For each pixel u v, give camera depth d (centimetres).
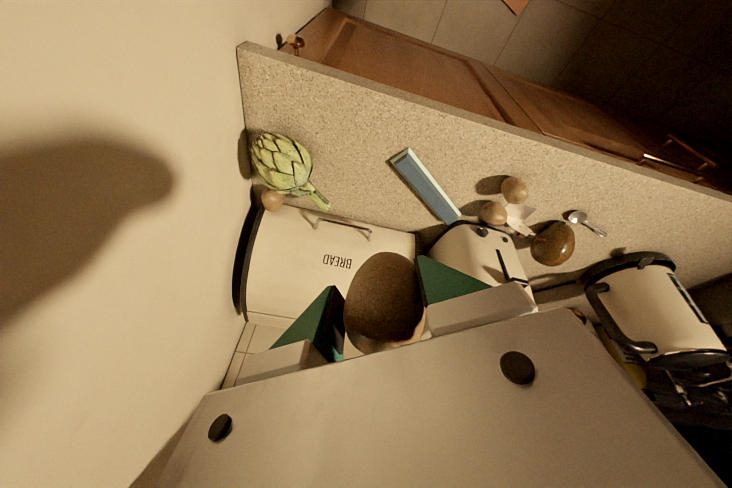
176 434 40.3
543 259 51.9
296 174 37.9
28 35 12.9
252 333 67.3
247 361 9.5
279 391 6.9
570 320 5.3
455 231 52.7
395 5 95.3
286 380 7.1
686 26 94.6
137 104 20.1
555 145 41.2
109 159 18.7
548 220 52.5
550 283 70.6
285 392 6.8
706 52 100.0
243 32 34.3
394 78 54.4
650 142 80.0
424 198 48.1
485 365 5.2
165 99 22.9
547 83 111.6
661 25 94.8
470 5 94.0
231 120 36.3
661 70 105.3
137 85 19.8
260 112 39.2
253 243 48.2
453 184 47.2
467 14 96.0
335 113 38.6
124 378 25.4
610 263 59.9
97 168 18.0
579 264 63.2
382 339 10.0
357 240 52.8
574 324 5.2
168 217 26.9
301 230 50.8
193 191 30.5
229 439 6.4
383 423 5.2
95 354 21.2
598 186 45.5
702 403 72.3
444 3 94.1
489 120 40.6
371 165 45.2
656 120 120.3
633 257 57.6
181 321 34.3
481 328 5.9
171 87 23.4
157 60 21.1
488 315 6.9
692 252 57.1
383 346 10.2
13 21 12.2
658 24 94.7
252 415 6.7
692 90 110.1
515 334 5.5
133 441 29.2
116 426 25.8
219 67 30.4
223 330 52.1
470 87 66.3
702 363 48.3
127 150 20.1
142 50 19.5
